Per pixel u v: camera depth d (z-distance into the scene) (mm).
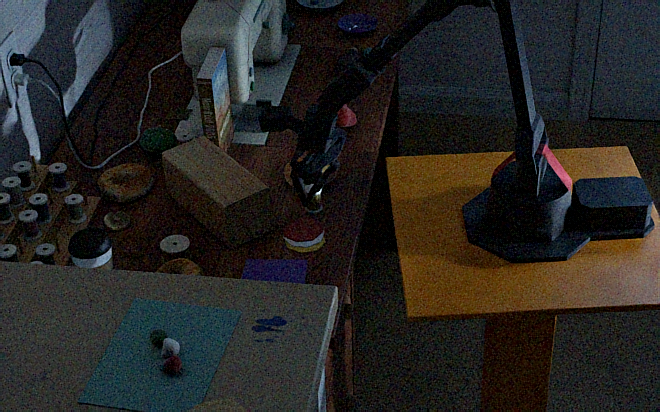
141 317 1548
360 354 2799
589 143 3527
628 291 1754
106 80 2402
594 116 3631
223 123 2116
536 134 1780
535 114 1802
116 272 1630
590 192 1872
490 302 1742
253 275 1850
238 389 1437
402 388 2702
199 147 2018
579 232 1861
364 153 2155
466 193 1972
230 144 2181
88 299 1584
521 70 1725
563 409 2635
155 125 2254
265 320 1539
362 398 2679
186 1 2694
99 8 2427
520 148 1774
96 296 1589
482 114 3668
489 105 3645
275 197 2047
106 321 1546
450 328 2866
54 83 2012
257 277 1846
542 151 1812
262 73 2405
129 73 2424
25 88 2068
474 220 1894
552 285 1770
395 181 2007
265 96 2329
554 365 2751
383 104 2296
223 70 2090
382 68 1810
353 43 2506
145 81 2395
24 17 2057
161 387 1440
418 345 2819
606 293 1752
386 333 2857
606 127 3598
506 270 1802
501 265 1813
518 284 1774
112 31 2516
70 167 2141
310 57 2460
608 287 1763
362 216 2001
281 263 1873
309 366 1467
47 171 2002
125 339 1514
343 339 2110
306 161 1901
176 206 2033
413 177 2015
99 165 2134
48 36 2169
